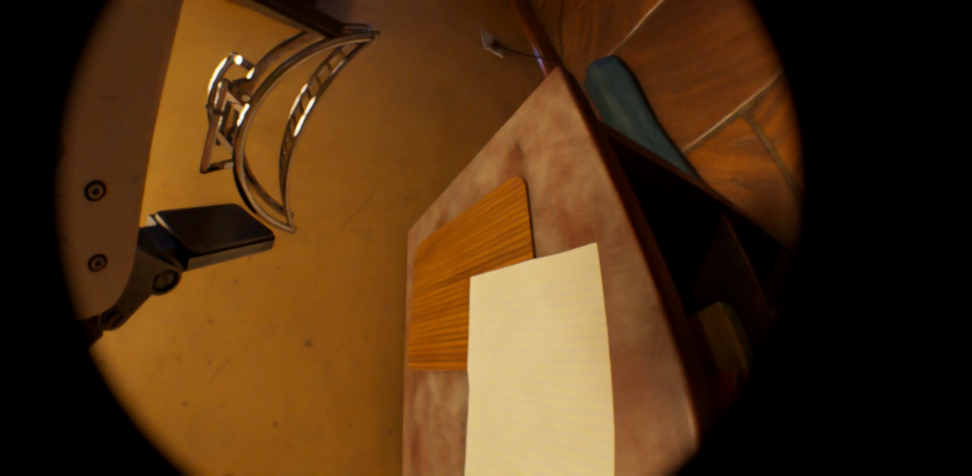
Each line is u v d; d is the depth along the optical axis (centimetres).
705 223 44.9
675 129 95.7
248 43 65.8
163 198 41.5
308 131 60.3
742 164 75.2
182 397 30.9
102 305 7.0
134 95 6.0
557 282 23.5
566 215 24.7
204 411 31.3
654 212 44.0
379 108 73.7
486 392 26.6
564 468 18.1
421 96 84.4
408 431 36.2
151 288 9.6
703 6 93.2
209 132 11.1
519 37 152.8
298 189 52.6
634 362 16.8
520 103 110.4
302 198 52.0
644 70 111.4
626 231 19.8
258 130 55.2
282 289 42.9
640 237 19.2
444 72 97.5
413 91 84.0
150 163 43.0
